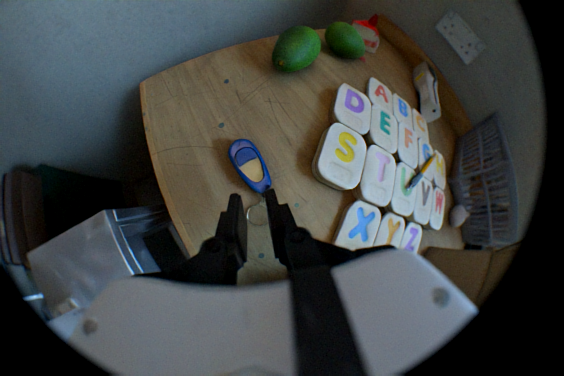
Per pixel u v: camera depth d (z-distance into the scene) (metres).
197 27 0.321
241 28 0.391
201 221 0.138
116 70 0.277
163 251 0.716
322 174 0.154
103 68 0.246
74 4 0.096
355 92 0.209
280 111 0.203
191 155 0.169
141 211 0.178
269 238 0.136
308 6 0.405
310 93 0.221
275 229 0.060
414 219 0.127
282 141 0.185
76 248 0.072
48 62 0.120
